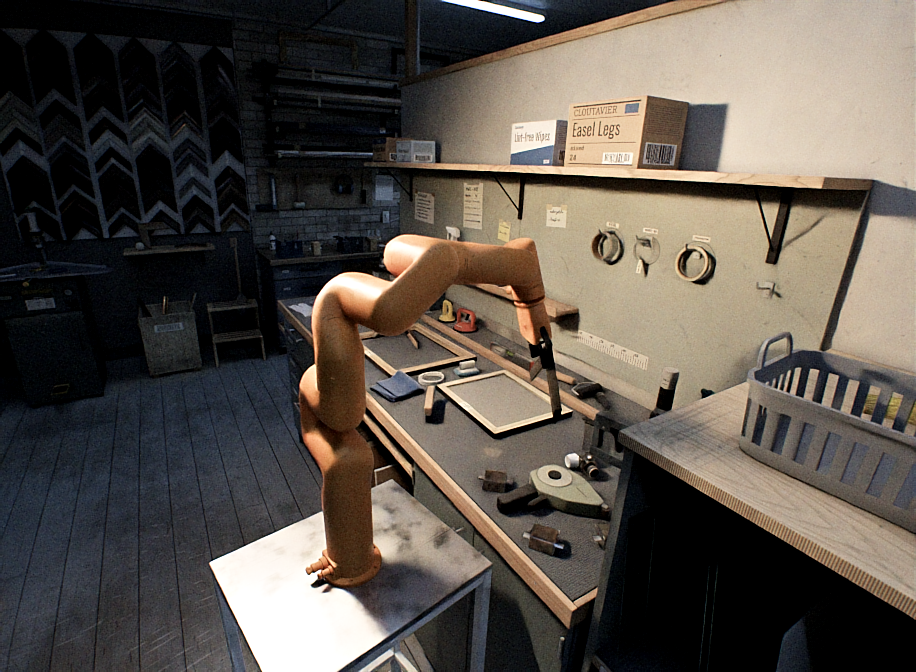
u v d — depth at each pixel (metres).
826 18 0.962
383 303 0.729
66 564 1.959
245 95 3.893
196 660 1.601
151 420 3.087
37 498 2.335
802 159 1.049
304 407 0.909
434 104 2.315
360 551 0.921
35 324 3.023
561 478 1.106
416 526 1.090
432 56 4.573
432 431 1.359
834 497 0.561
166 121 3.660
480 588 1.006
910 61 0.858
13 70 3.081
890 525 0.515
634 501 0.743
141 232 3.718
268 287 4.153
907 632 0.875
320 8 3.570
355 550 0.914
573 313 1.686
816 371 0.929
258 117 3.995
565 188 1.654
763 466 0.620
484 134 2.019
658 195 1.353
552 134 1.401
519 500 1.045
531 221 1.831
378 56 4.339
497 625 1.096
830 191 0.999
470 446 1.291
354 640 0.820
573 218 1.645
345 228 4.698
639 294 1.464
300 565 0.972
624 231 1.473
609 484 1.148
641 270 1.444
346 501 0.867
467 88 2.067
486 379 1.668
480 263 0.915
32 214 3.125
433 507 1.297
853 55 0.936
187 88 3.640
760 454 0.623
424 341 2.045
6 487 2.402
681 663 0.827
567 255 1.698
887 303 0.960
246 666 1.589
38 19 3.092
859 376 0.685
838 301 1.035
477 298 2.236
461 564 0.988
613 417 1.201
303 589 0.916
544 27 3.926
